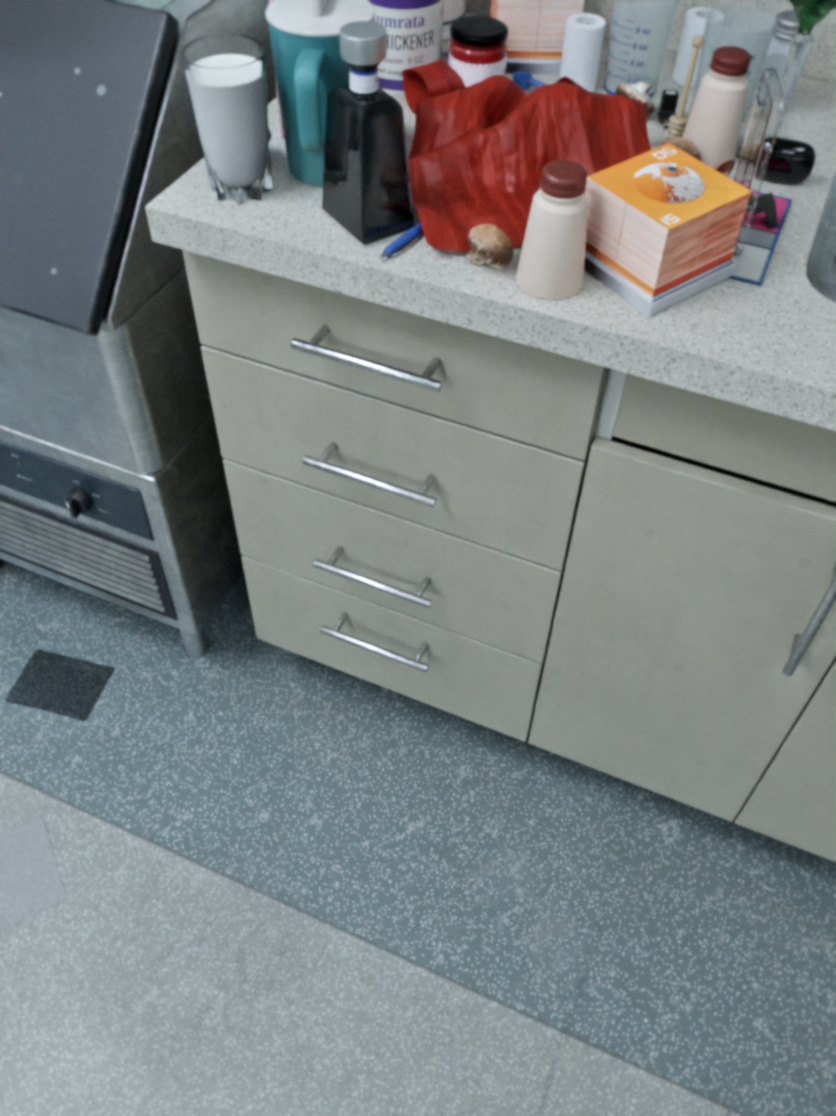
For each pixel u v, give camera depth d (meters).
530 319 0.863
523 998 1.339
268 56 1.208
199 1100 1.250
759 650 1.109
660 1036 1.310
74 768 1.554
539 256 0.840
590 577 1.139
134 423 1.215
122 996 1.331
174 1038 1.297
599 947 1.386
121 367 1.148
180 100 1.073
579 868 1.461
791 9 1.132
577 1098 1.260
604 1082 1.272
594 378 0.930
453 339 0.967
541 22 1.127
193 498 1.396
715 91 0.972
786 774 1.257
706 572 1.054
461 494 1.128
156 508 1.326
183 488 1.360
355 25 0.813
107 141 1.042
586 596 1.167
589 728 1.371
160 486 1.300
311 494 1.247
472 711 1.470
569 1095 1.262
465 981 1.352
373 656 1.475
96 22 1.039
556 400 0.969
